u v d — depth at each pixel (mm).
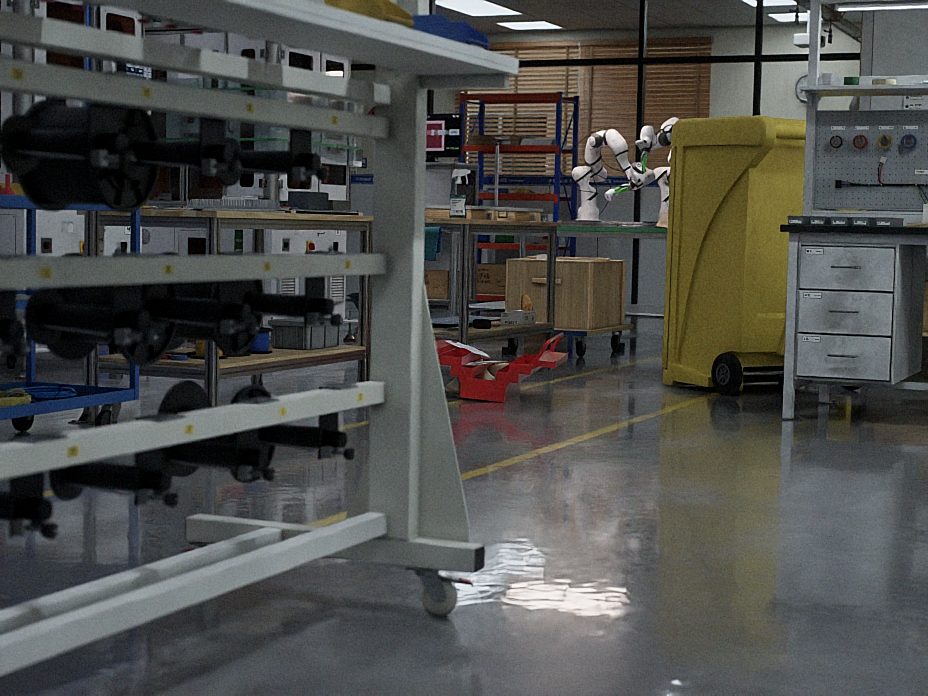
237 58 2601
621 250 15195
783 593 3440
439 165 13602
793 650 2970
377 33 2511
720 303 7655
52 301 2497
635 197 15074
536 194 14764
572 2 16317
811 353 6583
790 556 3836
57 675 2704
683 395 7558
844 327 6524
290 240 9982
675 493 4723
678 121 7858
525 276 9816
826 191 6913
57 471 2529
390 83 3108
